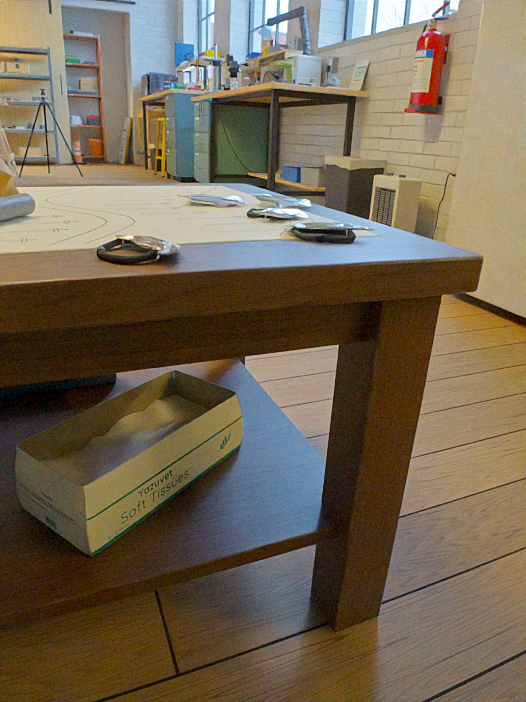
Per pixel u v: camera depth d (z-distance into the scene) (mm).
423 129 2754
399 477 476
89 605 413
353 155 3422
